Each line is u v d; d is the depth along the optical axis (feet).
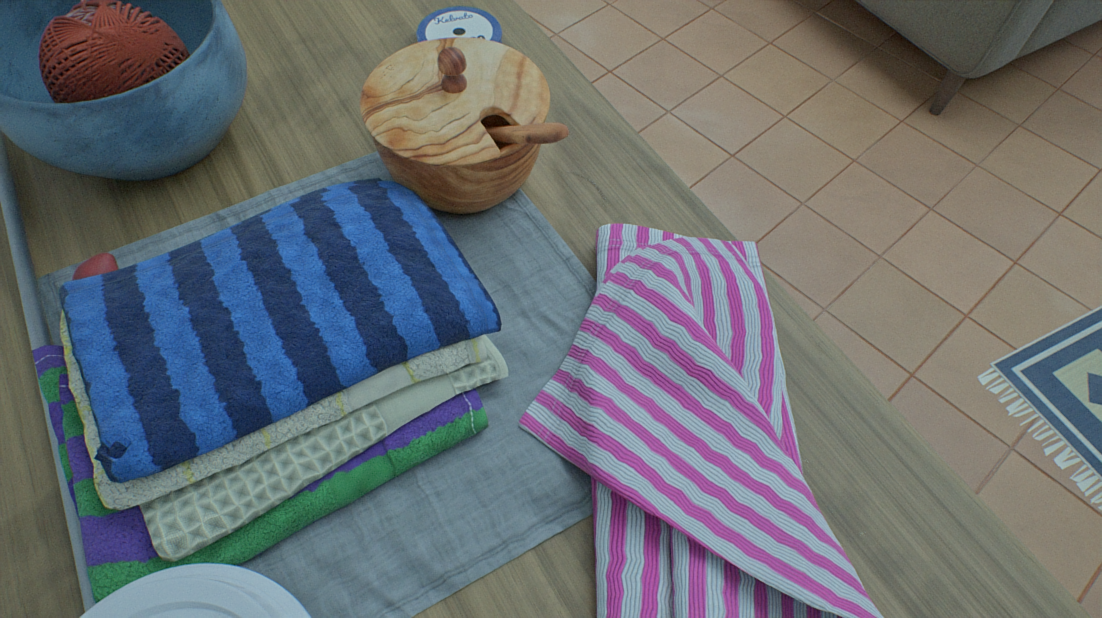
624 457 1.137
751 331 1.314
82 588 1.066
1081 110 5.806
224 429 1.075
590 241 1.514
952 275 4.875
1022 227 5.120
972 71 5.164
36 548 1.149
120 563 1.059
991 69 5.166
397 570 1.139
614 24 6.291
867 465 1.256
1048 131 5.665
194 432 1.060
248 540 1.118
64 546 1.152
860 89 5.893
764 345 1.297
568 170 1.624
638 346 1.243
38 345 1.286
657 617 1.044
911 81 5.960
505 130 1.356
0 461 1.226
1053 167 5.451
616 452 1.145
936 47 5.281
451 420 1.218
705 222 1.550
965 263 4.933
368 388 1.164
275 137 1.660
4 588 1.116
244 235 1.280
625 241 1.419
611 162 1.641
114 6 1.445
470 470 1.229
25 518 1.175
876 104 5.797
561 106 1.739
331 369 1.125
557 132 1.223
